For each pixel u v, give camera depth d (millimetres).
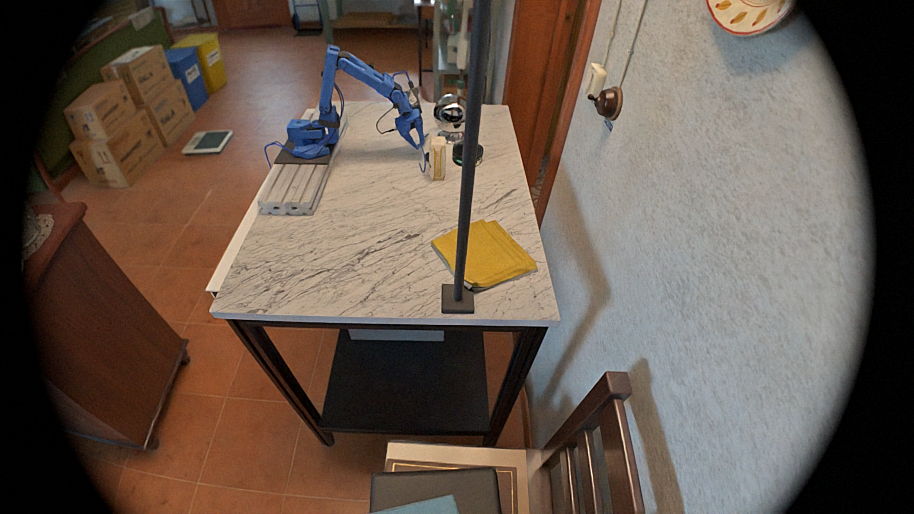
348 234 793
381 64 3837
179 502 1123
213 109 3095
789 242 322
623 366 659
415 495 613
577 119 933
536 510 801
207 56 3125
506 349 1606
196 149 2547
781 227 333
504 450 779
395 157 1004
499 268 729
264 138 2752
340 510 1162
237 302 662
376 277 714
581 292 881
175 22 4470
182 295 1733
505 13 2120
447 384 1253
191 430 1303
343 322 665
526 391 1394
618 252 698
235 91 3352
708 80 440
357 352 1324
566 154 1016
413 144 960
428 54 4085
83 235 942
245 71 3703
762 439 334
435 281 712
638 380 603
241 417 1355
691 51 471
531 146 2195
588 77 785
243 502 1152
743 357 376
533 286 711
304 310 657
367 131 1096
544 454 851
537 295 697
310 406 1067
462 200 502
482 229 803
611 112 702
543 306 680
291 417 1370
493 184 934
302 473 1235
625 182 676
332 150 936
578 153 924
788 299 321
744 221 385
